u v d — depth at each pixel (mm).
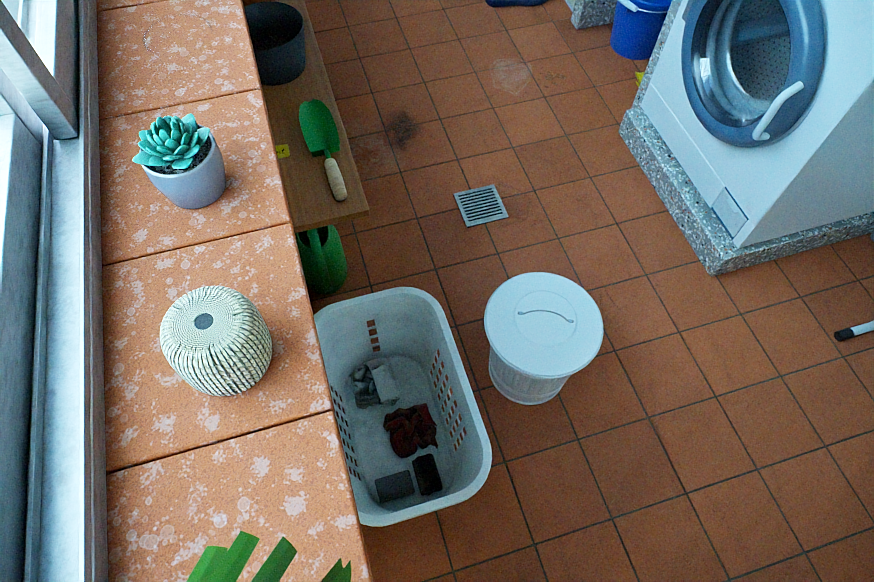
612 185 1921
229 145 618
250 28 1346
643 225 1839
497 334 1330
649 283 1731
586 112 2091
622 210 1868
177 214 571
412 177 1932
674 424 1515
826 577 1337
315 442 459
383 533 1377
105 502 432
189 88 661
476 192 1899
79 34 674
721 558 1355
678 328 1656
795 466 1463
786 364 1603
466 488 1179
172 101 650
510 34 2308
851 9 1152
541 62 2225
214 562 288
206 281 533
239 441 459
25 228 507
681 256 1781
